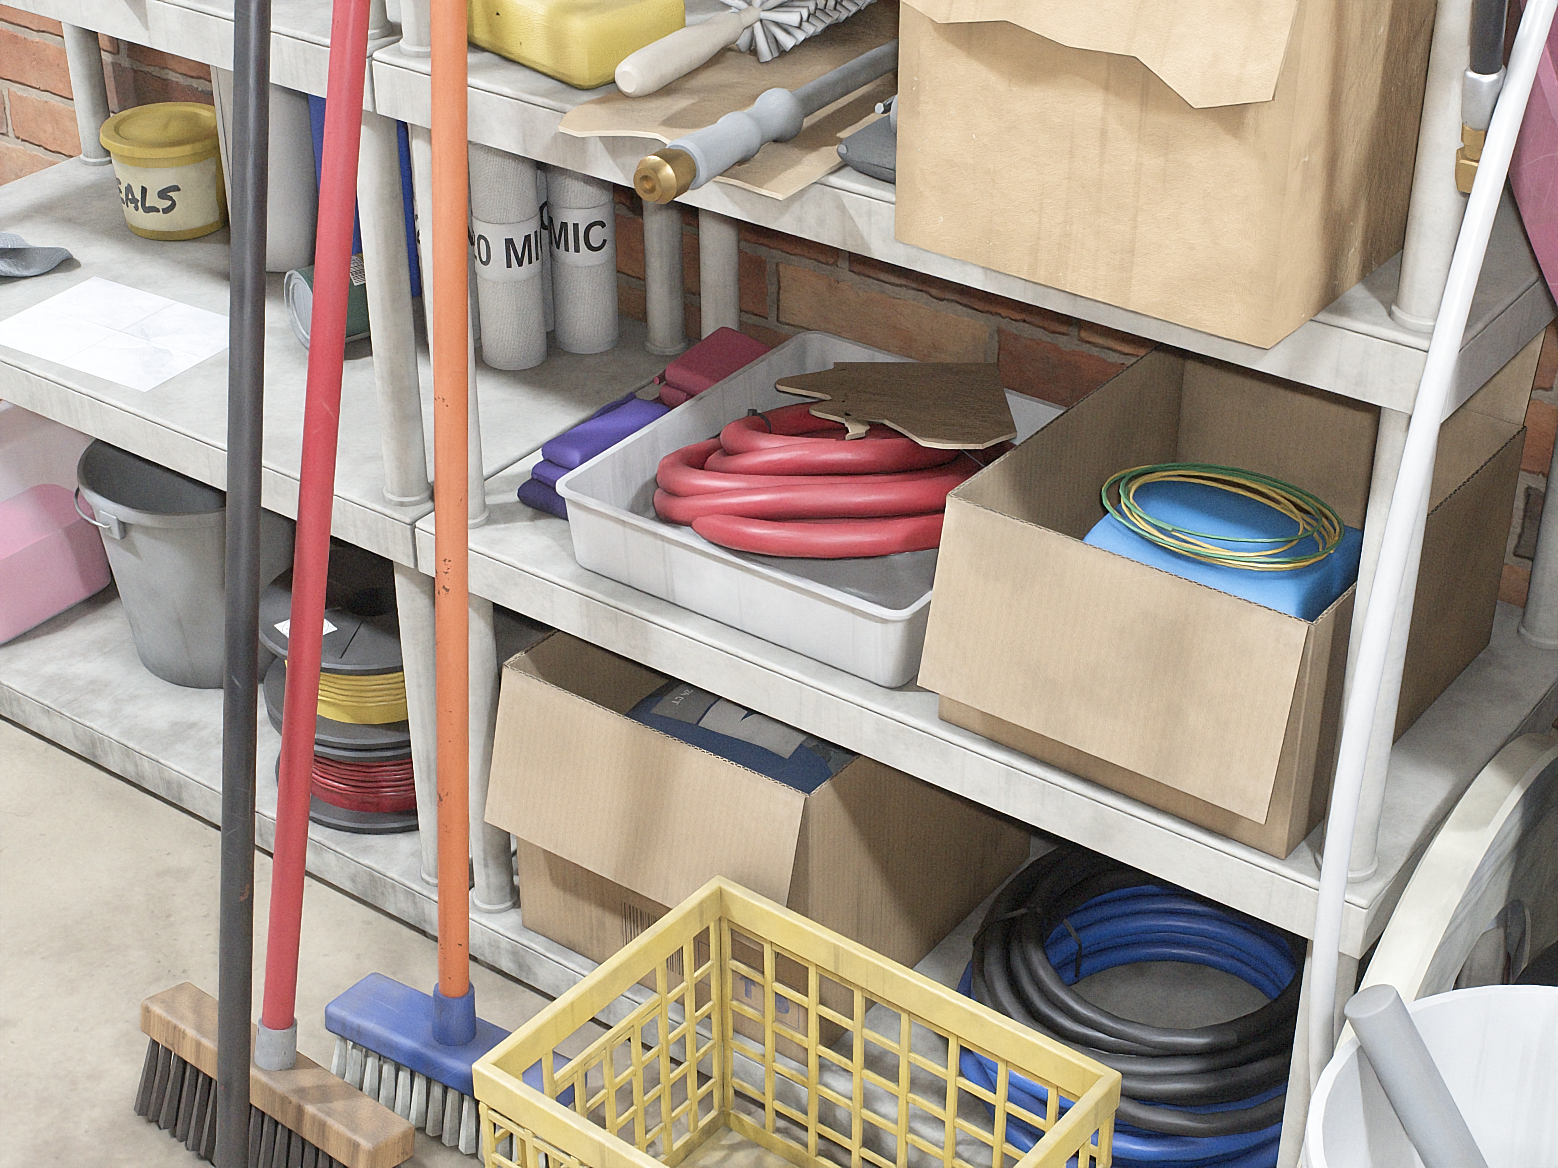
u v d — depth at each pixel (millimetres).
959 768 1931
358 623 2490
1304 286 1537
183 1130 2232
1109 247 1563
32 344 2507
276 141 2574
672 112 1853
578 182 2392
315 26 2031
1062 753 1874
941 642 1865
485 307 2432
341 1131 2086
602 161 1880
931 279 2321
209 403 2397
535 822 2251
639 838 2184
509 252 2390
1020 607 1817
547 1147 1897
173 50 2124
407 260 2122
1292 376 1599
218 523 2608
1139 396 2043
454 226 1888
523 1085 1895
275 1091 2130
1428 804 1845
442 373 1941
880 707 1956
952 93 1585
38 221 2772
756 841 2109
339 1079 2151
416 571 2266
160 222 2710
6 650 2816
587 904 2319
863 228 1757
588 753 2200
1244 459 2097
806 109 1805
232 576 1966
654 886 2185
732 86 1900
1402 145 1602
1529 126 1435
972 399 2138
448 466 1975
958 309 2318
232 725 1997
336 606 2517
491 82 1920
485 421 2365
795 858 2092
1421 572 1832
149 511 2602
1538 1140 1595
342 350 1928
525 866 2352
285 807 2063
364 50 1843
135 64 2884
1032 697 1829
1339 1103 1500
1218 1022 2281
